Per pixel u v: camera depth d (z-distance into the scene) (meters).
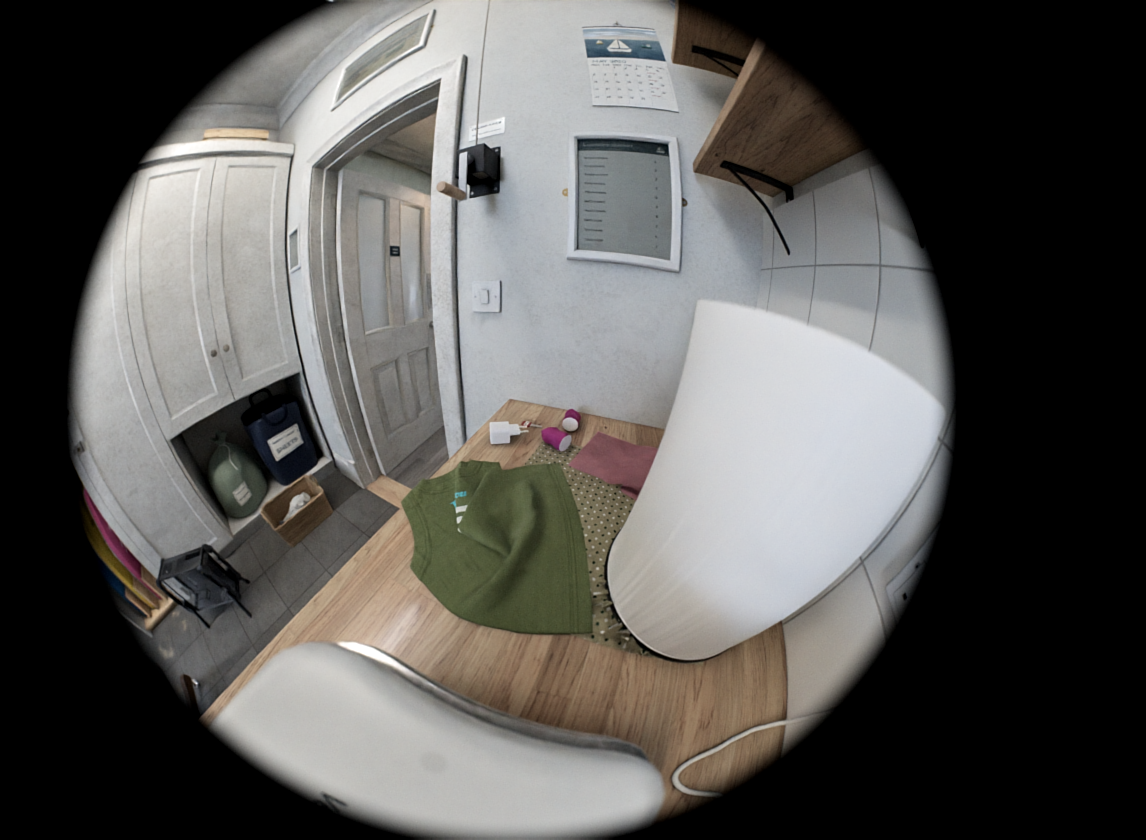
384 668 0.072
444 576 0.252
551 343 0.605
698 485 0.126
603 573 0.256
